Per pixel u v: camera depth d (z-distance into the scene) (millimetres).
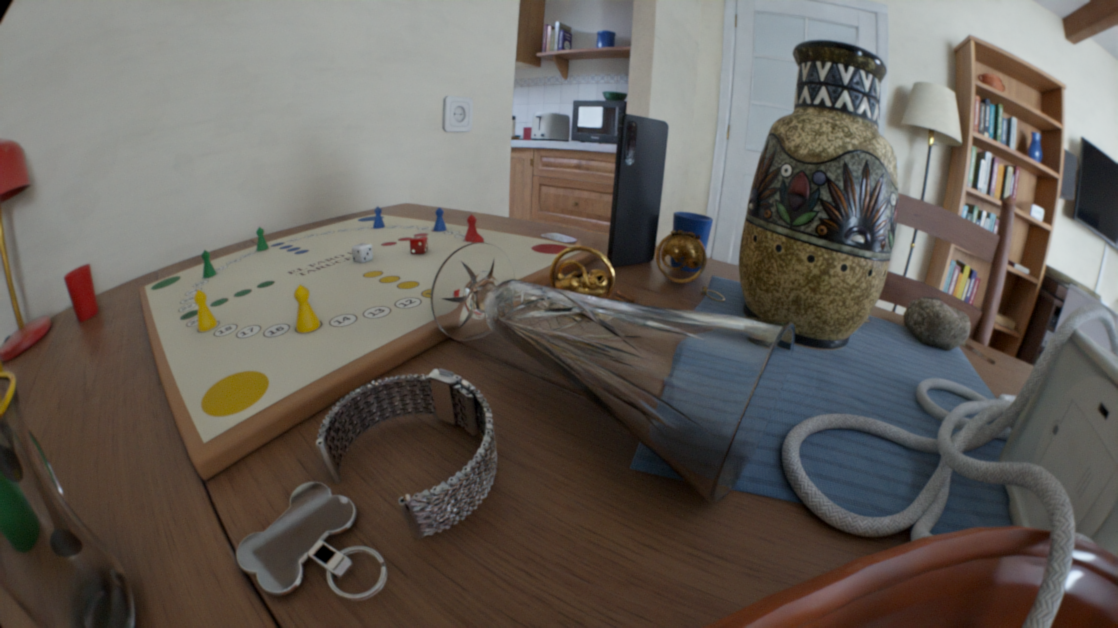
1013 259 1268
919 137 1460
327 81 525
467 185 908
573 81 2503
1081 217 766
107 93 199
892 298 508
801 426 170
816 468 153
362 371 190
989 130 1039
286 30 414
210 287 277
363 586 96
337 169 613
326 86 528
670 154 2000
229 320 221
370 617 87
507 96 913
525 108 2788
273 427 145
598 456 164
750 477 151
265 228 528
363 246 342
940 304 273
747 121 2024
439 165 817
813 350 263
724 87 2003
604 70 2365
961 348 284
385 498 131
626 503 140
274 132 482
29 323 142
